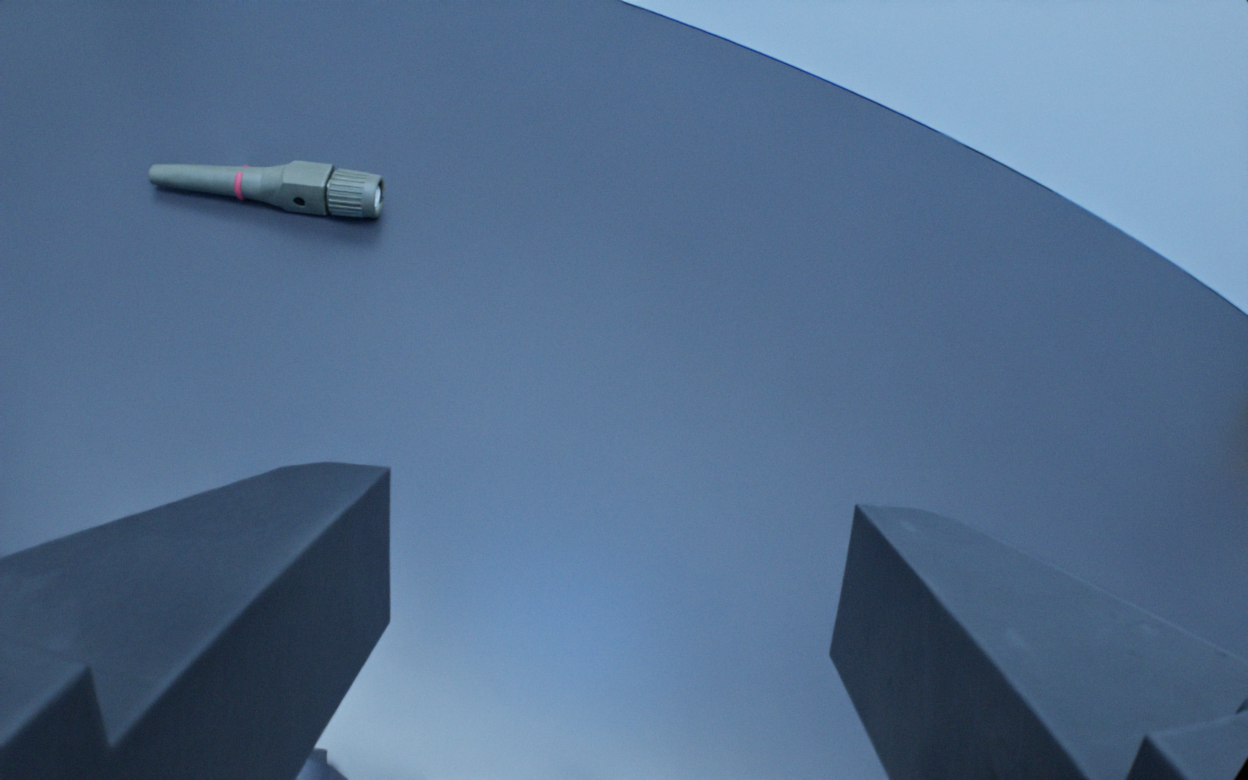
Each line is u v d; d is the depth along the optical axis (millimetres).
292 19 468
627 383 343
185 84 411
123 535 75
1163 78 426
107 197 348
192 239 342
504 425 318
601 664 267
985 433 368
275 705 70
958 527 103
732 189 439
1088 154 495
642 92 482
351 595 95
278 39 452
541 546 290
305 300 335
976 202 491
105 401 284
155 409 287
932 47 492
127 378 292
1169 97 433
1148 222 508
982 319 419
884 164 491
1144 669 61
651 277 384
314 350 320
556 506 301
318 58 445
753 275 399
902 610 88
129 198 350
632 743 252
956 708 70
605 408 332
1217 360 461
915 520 105
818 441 344
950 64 495
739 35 543
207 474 277
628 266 385
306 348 320
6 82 390
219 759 57
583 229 395
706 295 384
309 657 80
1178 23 391
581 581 284
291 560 75
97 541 72
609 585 286
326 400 307
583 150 434
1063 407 392
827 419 353
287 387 307
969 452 359
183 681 52
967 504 340
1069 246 489
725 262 401
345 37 463
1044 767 51
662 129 461
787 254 415
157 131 382
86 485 261
